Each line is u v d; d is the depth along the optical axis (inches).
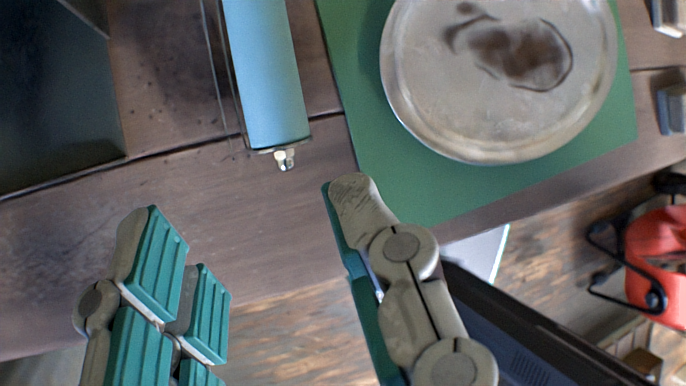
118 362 2.97
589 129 16.91
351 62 13.18
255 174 13.05
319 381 55.51
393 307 3.25
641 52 17.65
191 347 4.42
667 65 18.57
